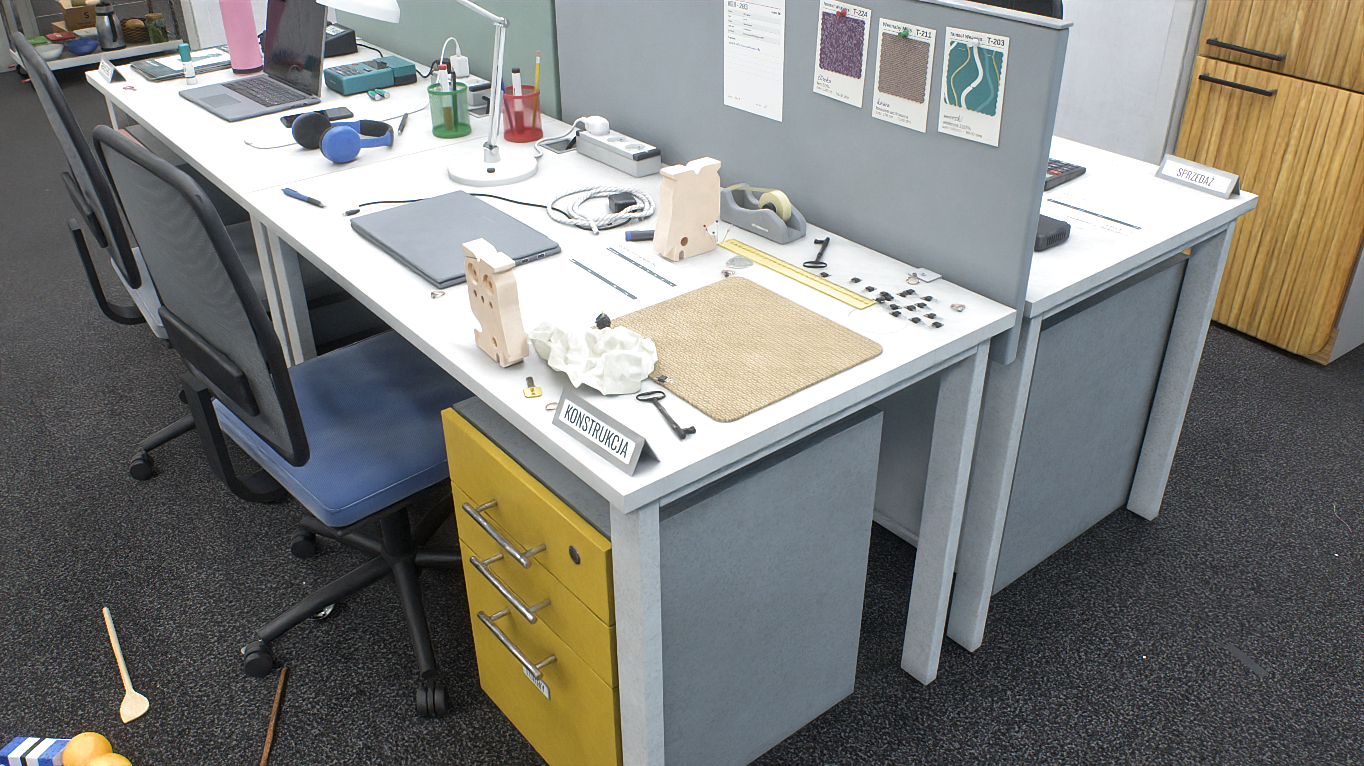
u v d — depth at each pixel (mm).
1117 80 3334
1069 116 3508
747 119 1876
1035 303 1575
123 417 2707
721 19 1843
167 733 1828
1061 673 1937
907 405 2114
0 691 1907
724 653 1569
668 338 1472
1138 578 2156
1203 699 1877
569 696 1567
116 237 2034
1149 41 3210
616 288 1618
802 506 1545
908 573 2178
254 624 2061
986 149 1504
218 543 2273
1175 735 1809
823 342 1459
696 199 1674
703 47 1904
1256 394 2764
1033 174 1457
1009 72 1433
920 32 1524
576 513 1381
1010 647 1996
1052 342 1828
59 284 3396
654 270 1672
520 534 1508
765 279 1643
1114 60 3319
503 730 1836
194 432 2645
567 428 1280
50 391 2821
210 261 1417
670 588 1426
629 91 2120
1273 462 2500
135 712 1861
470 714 1867
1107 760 1767
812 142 1769
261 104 2450
